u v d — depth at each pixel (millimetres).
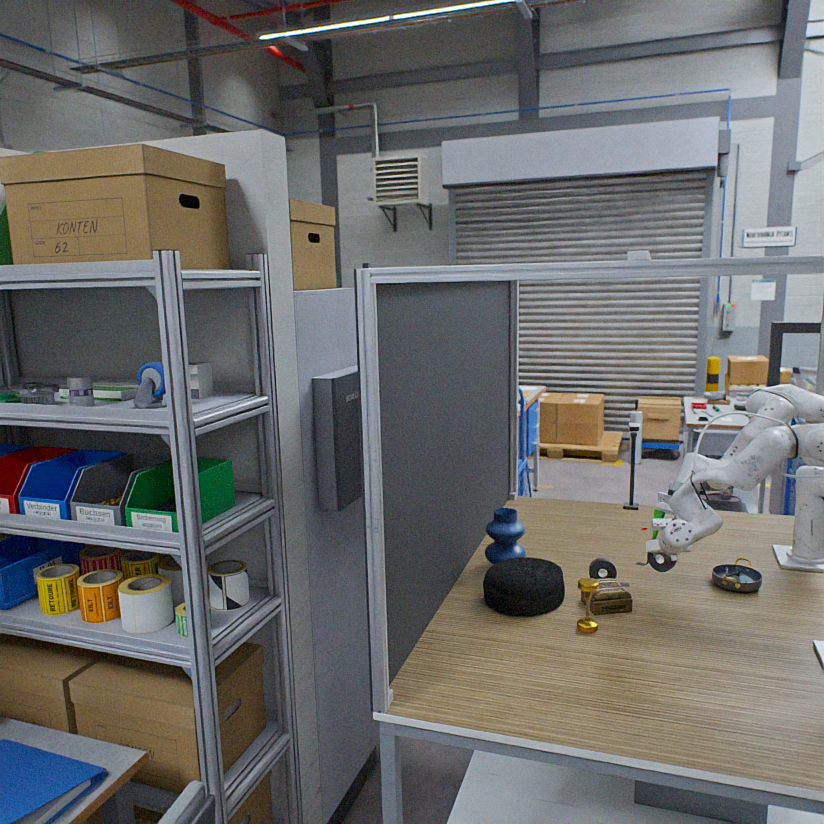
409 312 1774
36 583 2007
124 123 6231
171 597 1841
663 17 7124
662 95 7196
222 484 1799
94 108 5906
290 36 4612
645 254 1270
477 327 2471
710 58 7057
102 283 1552
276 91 8550
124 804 1693
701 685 1712
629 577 2327
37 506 1781
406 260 8495
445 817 2481
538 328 8030
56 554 2074
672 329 7562
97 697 1849
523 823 2136
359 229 8617
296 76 8514
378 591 1574
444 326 2078
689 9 7037
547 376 8098
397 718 1622
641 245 7512
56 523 1735
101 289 2041
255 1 6890
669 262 1260
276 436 1921
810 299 7167
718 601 2144
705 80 7107
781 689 1688
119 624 1835
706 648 1879
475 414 2495
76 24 5251
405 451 1787
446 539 2193
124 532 1668
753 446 1801
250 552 2043
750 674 1754
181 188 1636
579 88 7505
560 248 7792
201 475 1716
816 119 6860
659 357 7658
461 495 2350
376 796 2589
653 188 7365
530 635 1969
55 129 5544
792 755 1459
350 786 2528
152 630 1792
